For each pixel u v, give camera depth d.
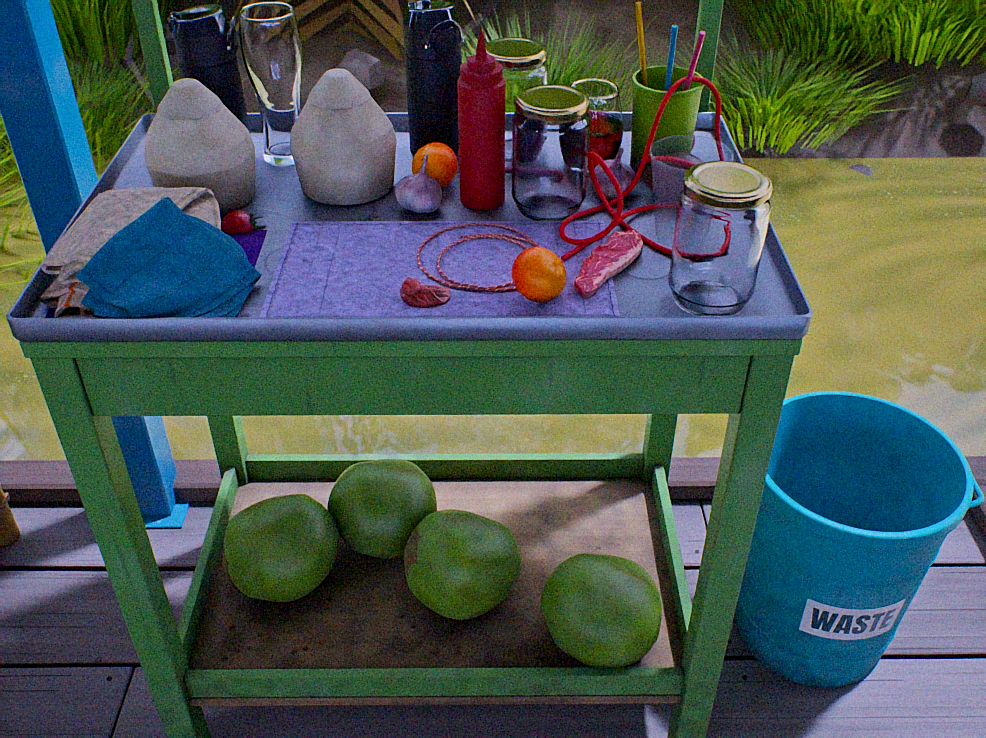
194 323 0.967
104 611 1.704
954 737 1.516
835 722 1.537
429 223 1.158
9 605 1.714
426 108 1.250
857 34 4.367
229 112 1.157
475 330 0.975
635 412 1.057
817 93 4.261
